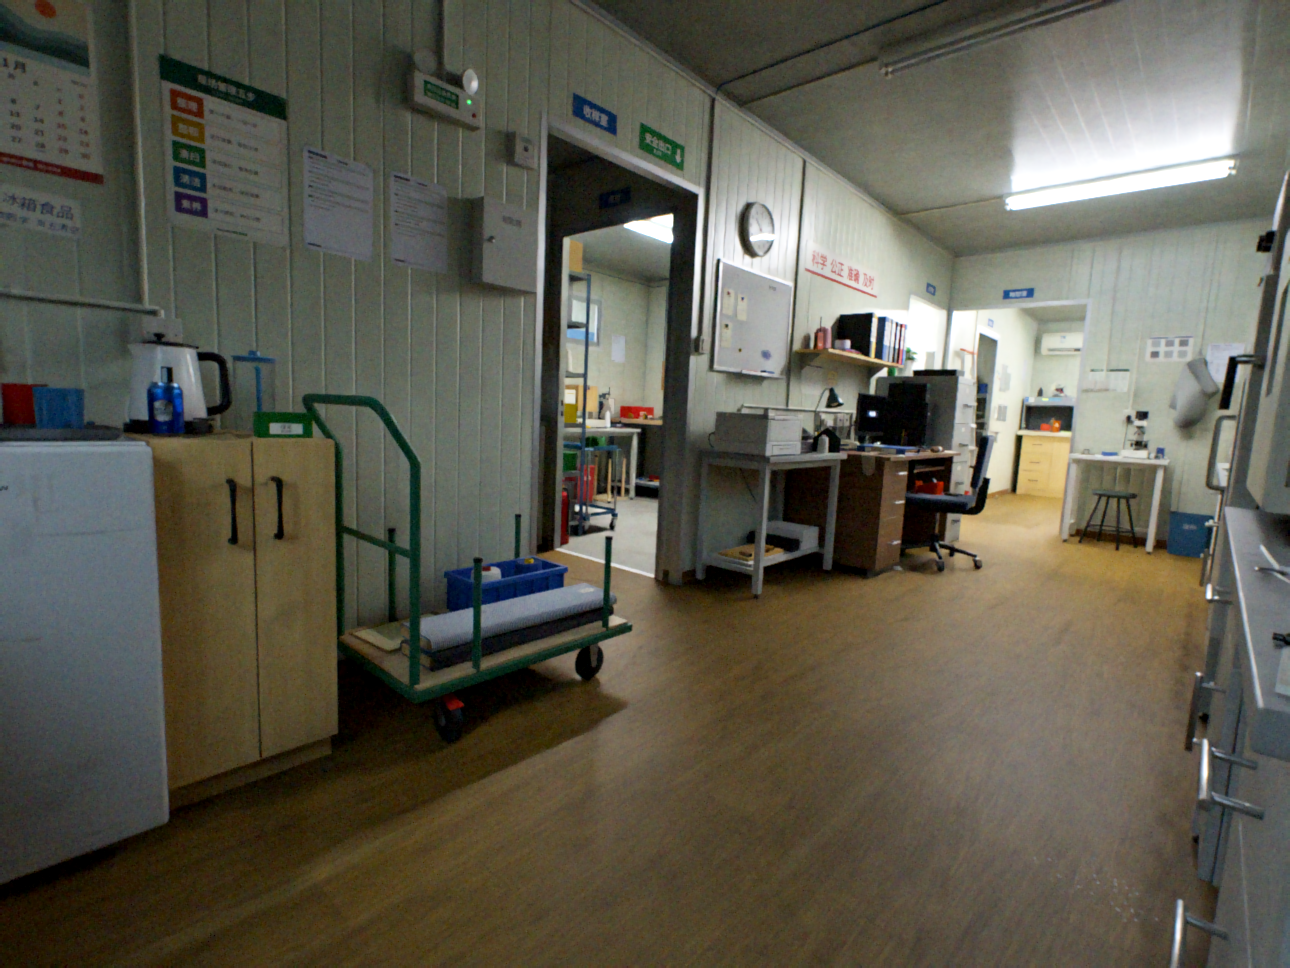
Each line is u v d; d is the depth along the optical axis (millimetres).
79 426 1287
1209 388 4913
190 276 1703
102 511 1191
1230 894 680
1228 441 4967
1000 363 7991
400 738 1782
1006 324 7991
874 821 1511
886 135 3688
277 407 1897
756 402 3865
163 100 1619
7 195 1434
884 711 2085
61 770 1189
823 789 1632
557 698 2069
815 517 4050
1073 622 3140
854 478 3860
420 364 2219
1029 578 4009
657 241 5573
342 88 1930
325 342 1978
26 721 1145
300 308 1913
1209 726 1445
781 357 4000
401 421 2191
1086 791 1678
